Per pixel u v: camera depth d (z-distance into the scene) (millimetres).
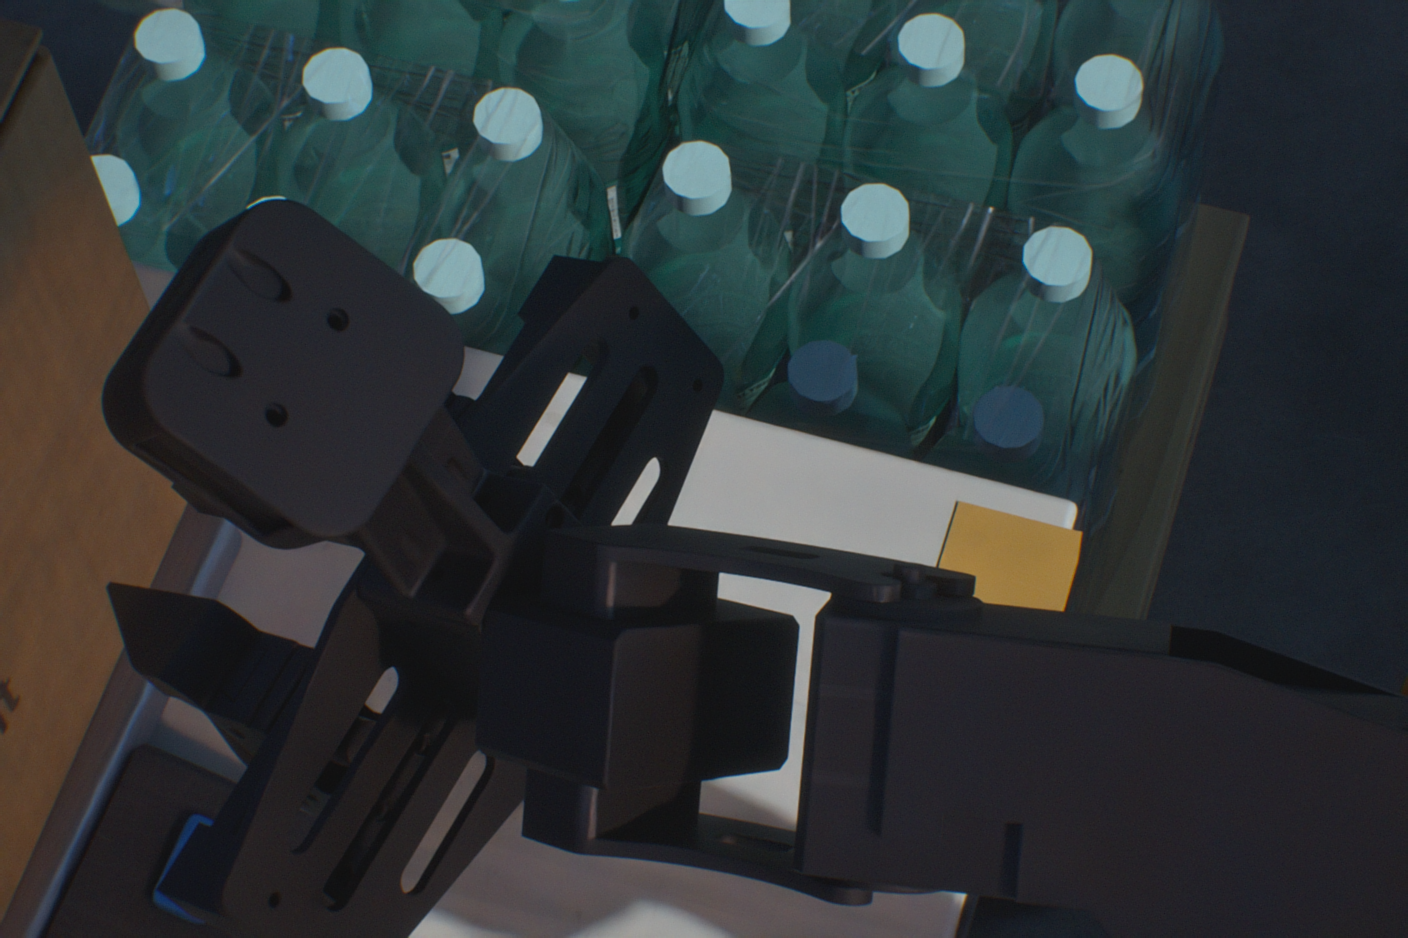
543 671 575
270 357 553
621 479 654
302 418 554
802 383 1548
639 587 576
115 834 1004
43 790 990
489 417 627
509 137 1618
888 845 550
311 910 613
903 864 550
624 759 568
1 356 872
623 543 573
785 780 1038
